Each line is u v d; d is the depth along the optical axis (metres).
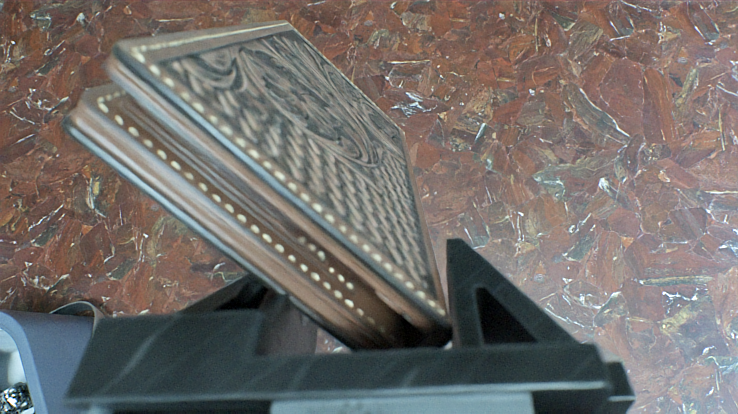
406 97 0.605
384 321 0.117
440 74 0.610
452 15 0.629
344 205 0.117
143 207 0.597
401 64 0.617
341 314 0.109
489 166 0.575
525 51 0.608
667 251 0.534
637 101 0.580
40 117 0.641
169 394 0.078
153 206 0.596
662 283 0.526
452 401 0.074
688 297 0.520
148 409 0.081
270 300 0.104
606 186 0.557
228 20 0.655
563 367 0.074
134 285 0.573
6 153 0.631
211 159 0.095
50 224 0.601
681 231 0.538
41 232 0.599
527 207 0.559
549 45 0.608
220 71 0.122
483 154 0.579
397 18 0.635
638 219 0.545
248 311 0.087
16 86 0.656
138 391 0.079
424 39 0.624
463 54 0.614
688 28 0.599
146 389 0.079
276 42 0.199
